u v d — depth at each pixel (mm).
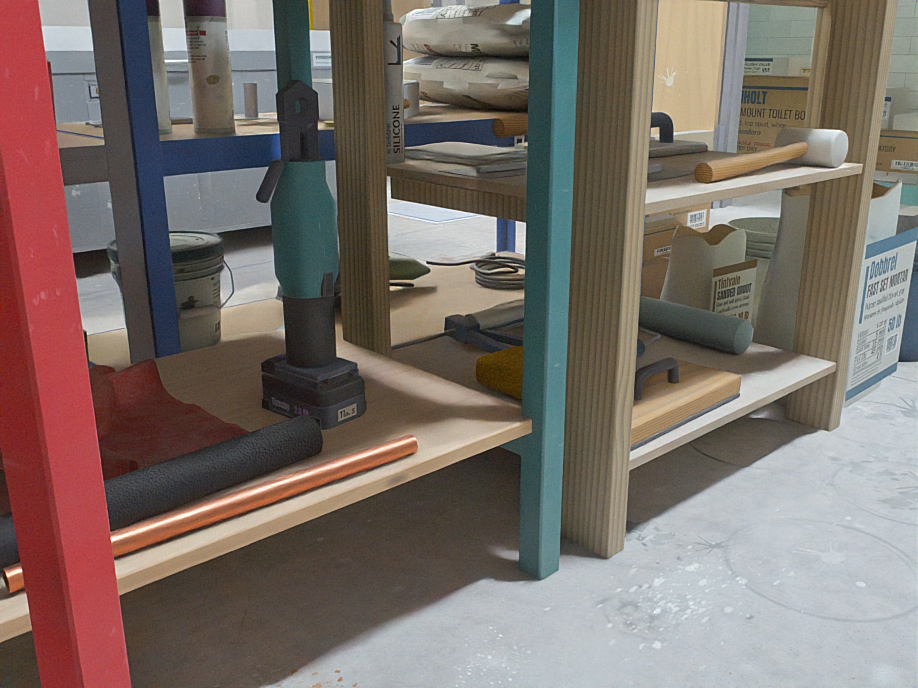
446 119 1732
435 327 1814
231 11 3567
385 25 1408
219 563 1203
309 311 1058
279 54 1339
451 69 1937
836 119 1489
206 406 1145
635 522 1307
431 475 1452
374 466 969
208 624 1075
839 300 1550
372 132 1405
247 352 1349
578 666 1002
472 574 1178
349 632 1060
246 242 3217
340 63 1409
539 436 1102
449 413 1122
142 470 871
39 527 349
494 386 1434
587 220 1113
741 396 1424
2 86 300
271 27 3698
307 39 1336
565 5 955
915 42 5261
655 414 1259
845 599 1124
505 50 1868
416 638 1049
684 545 1246
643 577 1171
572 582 1160
